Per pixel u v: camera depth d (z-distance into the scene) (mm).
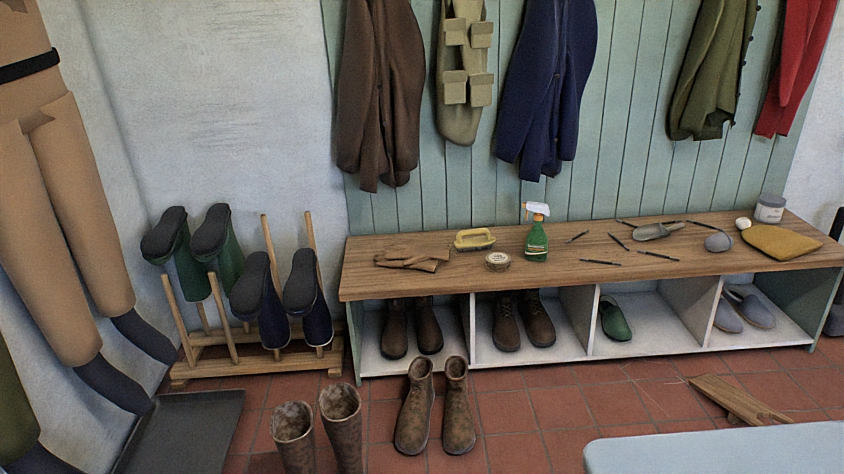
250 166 2079
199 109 1965
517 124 1893
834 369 2050
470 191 2158
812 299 2095
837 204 2303
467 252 2053
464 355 2120
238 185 2113
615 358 2158
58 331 1438
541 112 1856
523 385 2054
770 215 2123
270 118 1995
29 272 1322
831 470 688
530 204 1884
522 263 1963
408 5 1727
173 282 2306
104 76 1893
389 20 1747
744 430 750
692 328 2154
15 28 1281
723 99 1851
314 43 1879
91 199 1553
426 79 1939
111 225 1653
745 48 1779
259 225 2200
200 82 1921
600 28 1889
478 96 1788
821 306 2051
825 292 2026
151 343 1801
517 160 2106
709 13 1758
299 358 2156
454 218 2212
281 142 2041
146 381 2053
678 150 2123
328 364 2136
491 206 2195
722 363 2108
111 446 1793
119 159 1967
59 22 1669
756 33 1926
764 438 736
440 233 2200
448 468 1743
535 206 1882
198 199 2132
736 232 2089
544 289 2416
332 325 2187
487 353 2124
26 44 1314
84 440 1652
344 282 1907
